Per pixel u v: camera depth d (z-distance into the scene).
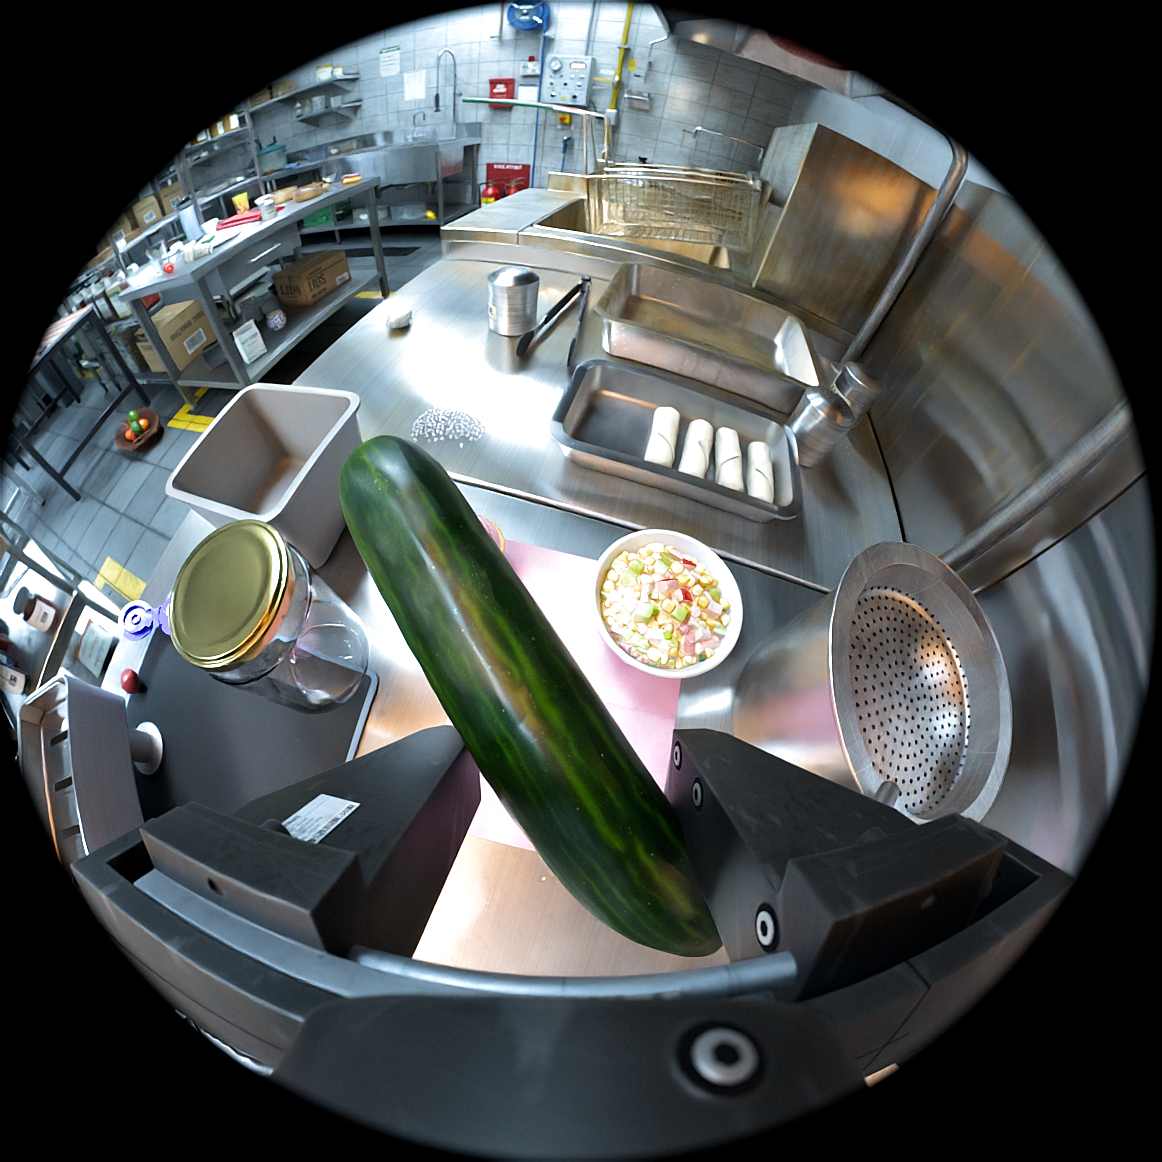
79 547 1.026
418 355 0.466
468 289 0.565
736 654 0.329
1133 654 0.096
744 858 0.054
